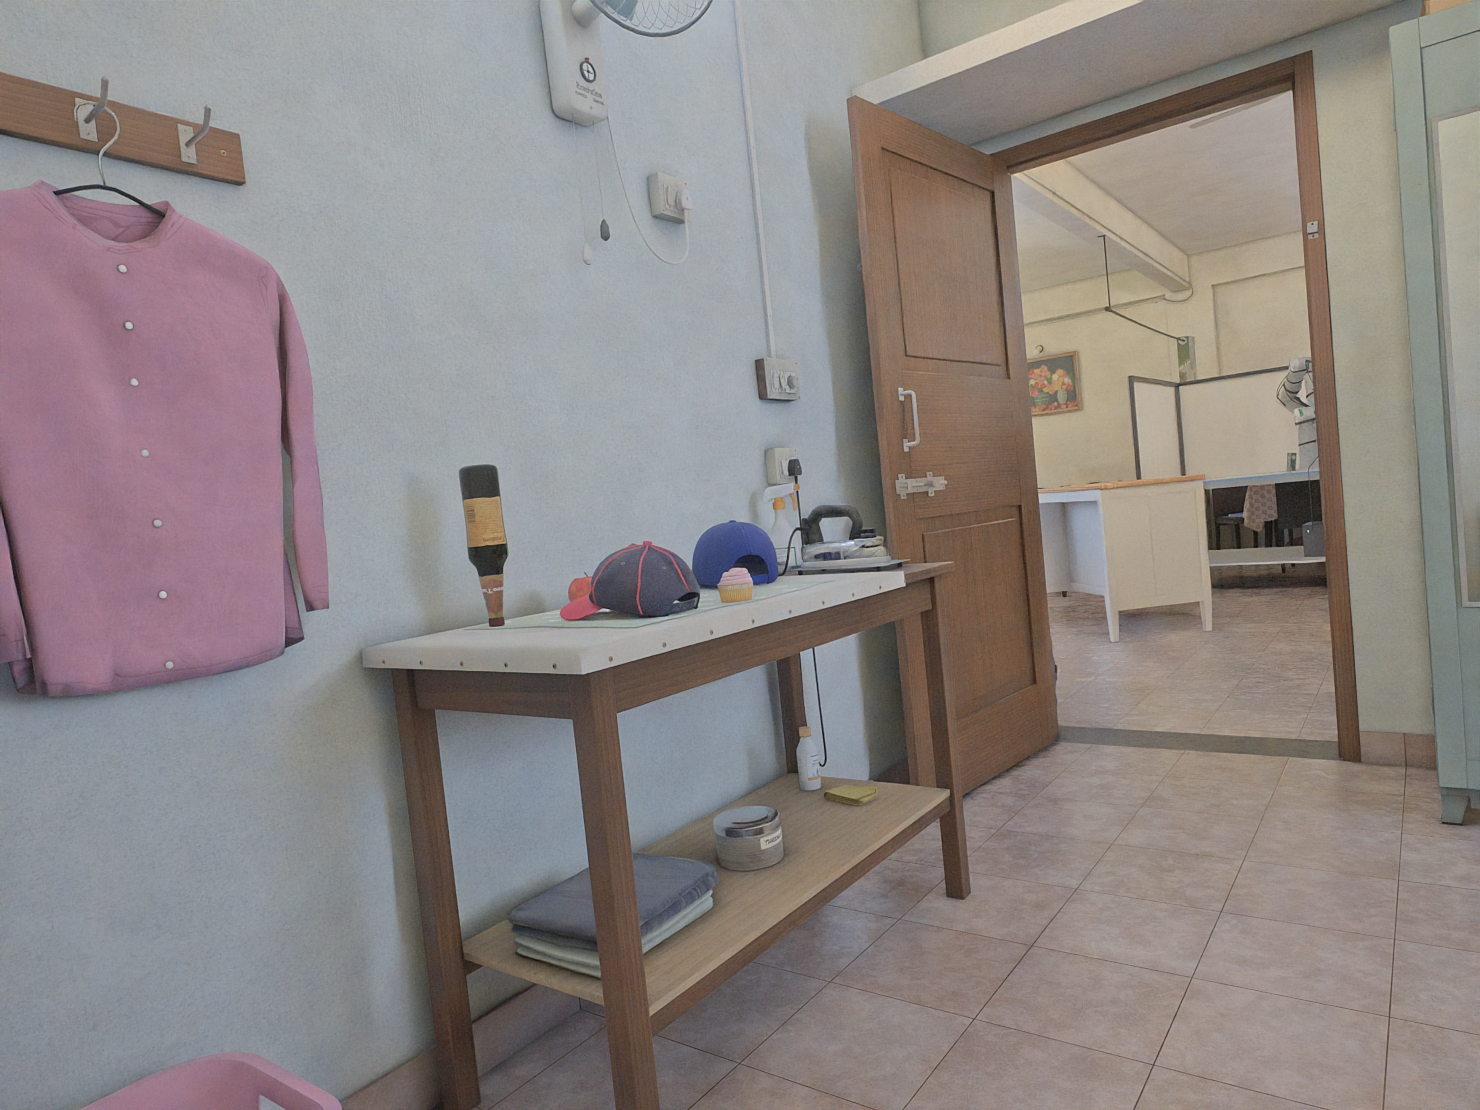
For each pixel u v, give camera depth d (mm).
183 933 1294
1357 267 2734
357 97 1575
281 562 1362
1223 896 2059
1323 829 2370
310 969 1434
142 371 1238
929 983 1819
